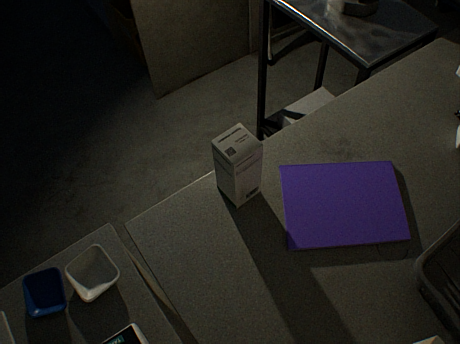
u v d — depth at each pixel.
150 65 1.850
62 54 2.353
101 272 0.618
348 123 0.774
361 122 0.774
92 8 2.434
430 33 0.993
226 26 1.959
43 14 2.685
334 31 0.965
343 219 0.647
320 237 0.631
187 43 1.889
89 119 2.015
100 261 0.628
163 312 0.596
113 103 2.071
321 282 0.599
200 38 1.916
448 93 0.820
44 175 1.827
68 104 2.089
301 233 0.637
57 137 1.958
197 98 2.061
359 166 0.704
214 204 0.683
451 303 0.558
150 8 1.590
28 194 1.769
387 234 0.628
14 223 1.681
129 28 1.941
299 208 0.662
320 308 0.576
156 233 0.656
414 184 0.690
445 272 0.588
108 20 2.122
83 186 1.784
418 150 0.732
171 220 0.669
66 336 0.556
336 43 0.955
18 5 2.850
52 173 1.832
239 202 0.665
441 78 0.848
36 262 1.573
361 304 0.575
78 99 2.105
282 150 0.742
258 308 0.581
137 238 0.652
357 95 0.816
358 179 0.689
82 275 0.615
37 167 1.856
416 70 0.862
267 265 0.619
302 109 1.577
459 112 0.777
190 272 0.617
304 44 2.287
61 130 1.984
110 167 1.838
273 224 0.659
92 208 1.718
